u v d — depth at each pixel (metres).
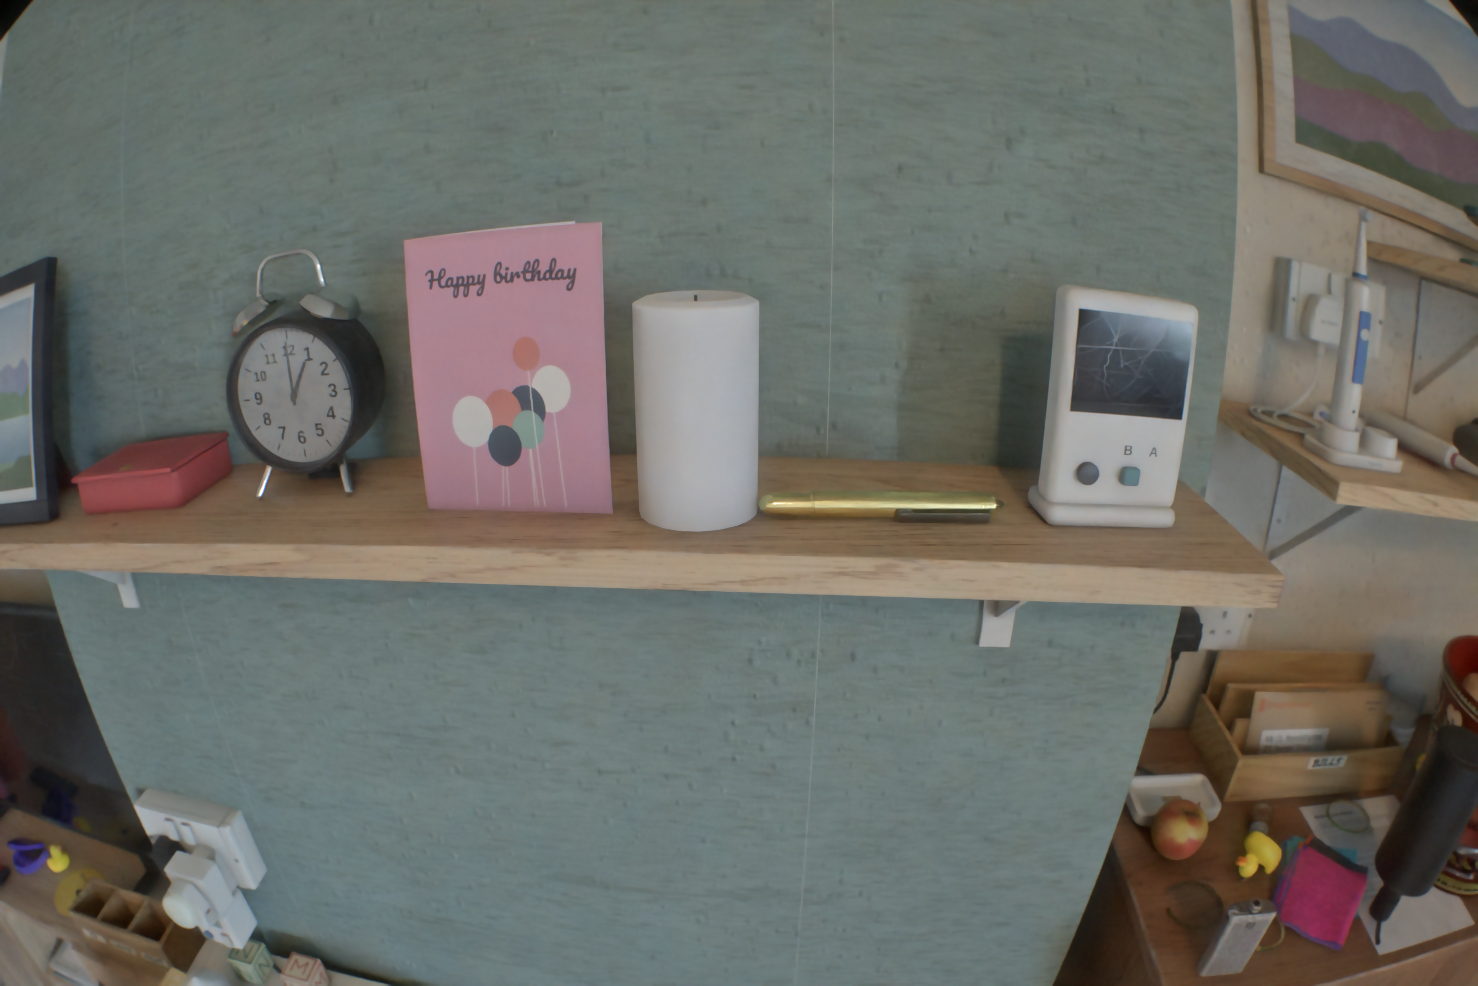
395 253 0.469
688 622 0.572
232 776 0.685
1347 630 0.861
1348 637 0.865
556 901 0.710
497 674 0.603
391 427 0.523
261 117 0.424
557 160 0.441
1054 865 0.655
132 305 0.485
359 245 0.467
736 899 0.690
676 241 0.461
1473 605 0.826
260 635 0.607
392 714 0.629
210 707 0.649
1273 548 0.819
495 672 0.602
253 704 0.641
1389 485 0.528
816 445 0.512
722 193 0.447
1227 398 0.756
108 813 0.944
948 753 0.607
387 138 0.434
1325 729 0.774
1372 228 0.642
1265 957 0.583
